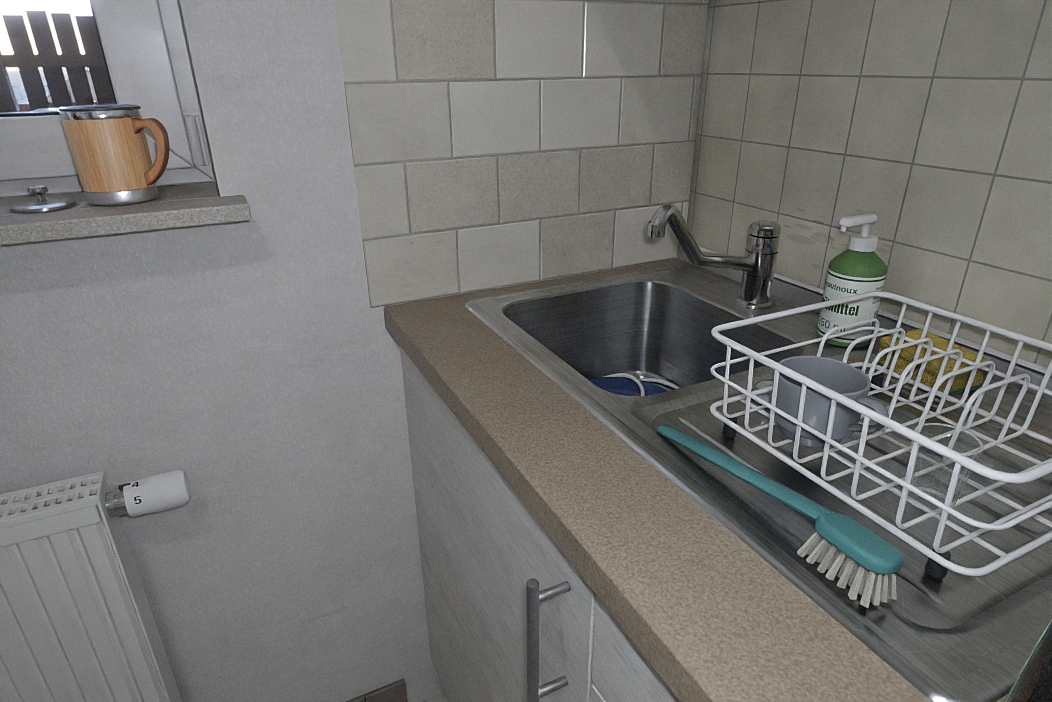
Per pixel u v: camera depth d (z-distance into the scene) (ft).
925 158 2.600
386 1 2.795
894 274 2.817
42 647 2.865
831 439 1.722
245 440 3.262
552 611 2.148
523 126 3.286
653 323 3.720
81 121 2.457
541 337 3.485
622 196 3.710
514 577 2.440
